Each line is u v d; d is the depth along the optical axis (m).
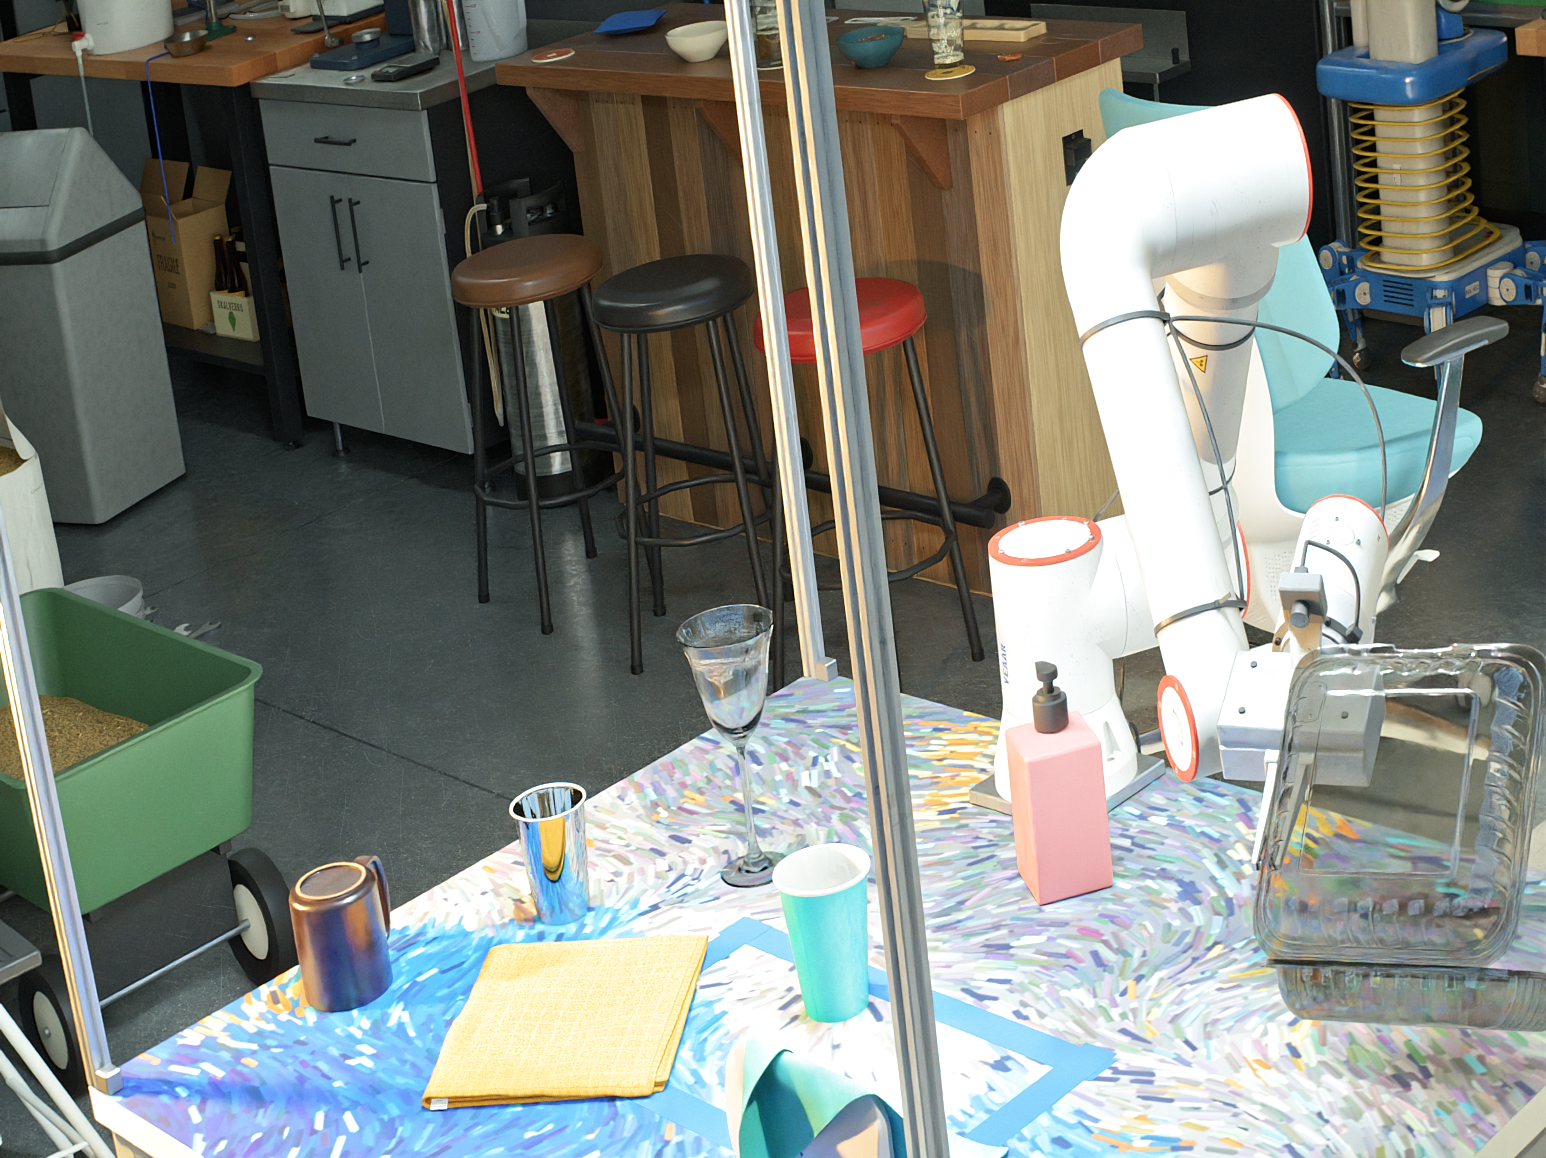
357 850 5.306
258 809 5.546
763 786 3.053
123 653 5.005
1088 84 5.703
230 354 7.779
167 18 7.882
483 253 6.185
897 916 1.710
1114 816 2.858
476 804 5.410
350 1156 2.493
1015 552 2.839
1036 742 2.692
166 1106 2.620
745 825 2.974
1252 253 2.588
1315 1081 2.358
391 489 7.215
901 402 5.963
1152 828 2.821
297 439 7.652
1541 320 6.996
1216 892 2.681
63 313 7.154
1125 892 2.711
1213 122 2.564
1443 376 4.486
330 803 5.519
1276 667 2.343
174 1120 2.594
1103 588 2.833
